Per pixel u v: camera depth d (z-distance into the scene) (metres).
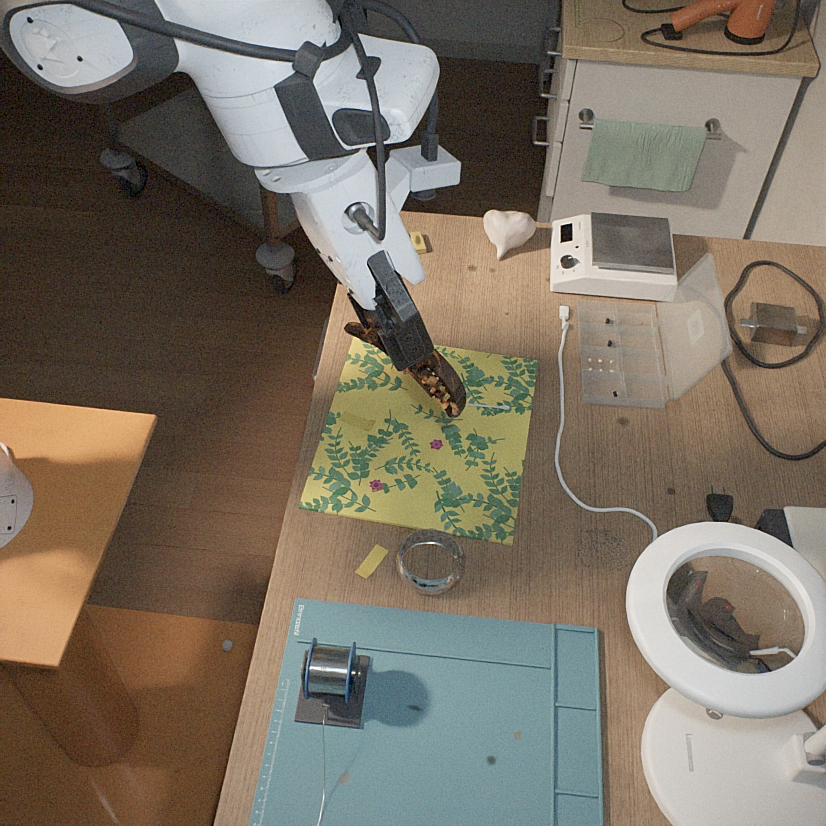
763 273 1.264
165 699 1.610
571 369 1.140
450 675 0.878
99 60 0.488
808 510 0.855
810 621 0.618
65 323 2.209
